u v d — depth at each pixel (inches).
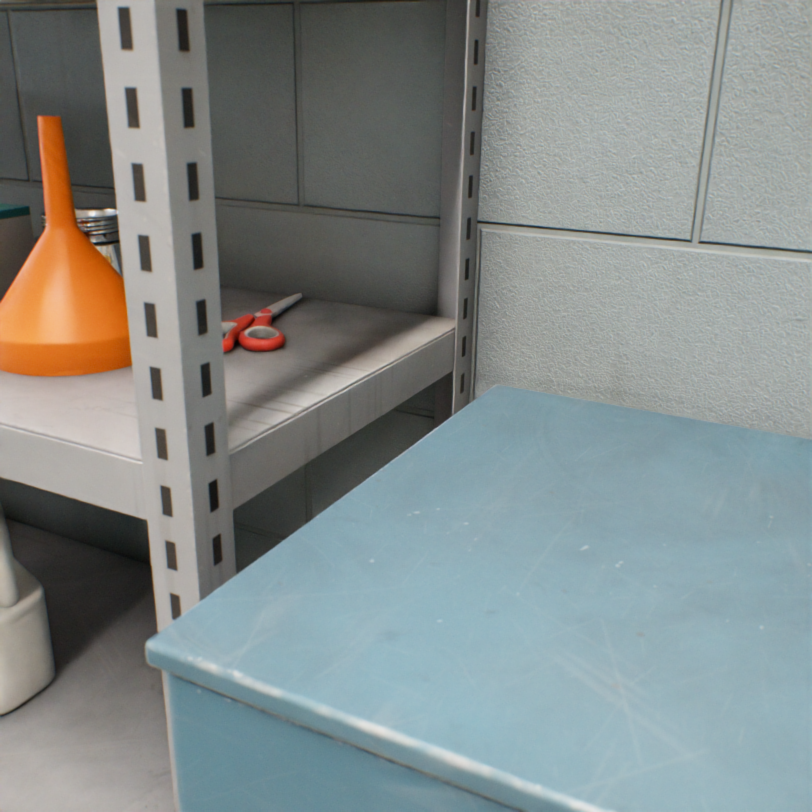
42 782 33.06
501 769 14.06
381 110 33.71
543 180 31.63
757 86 27.59
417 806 15.20
